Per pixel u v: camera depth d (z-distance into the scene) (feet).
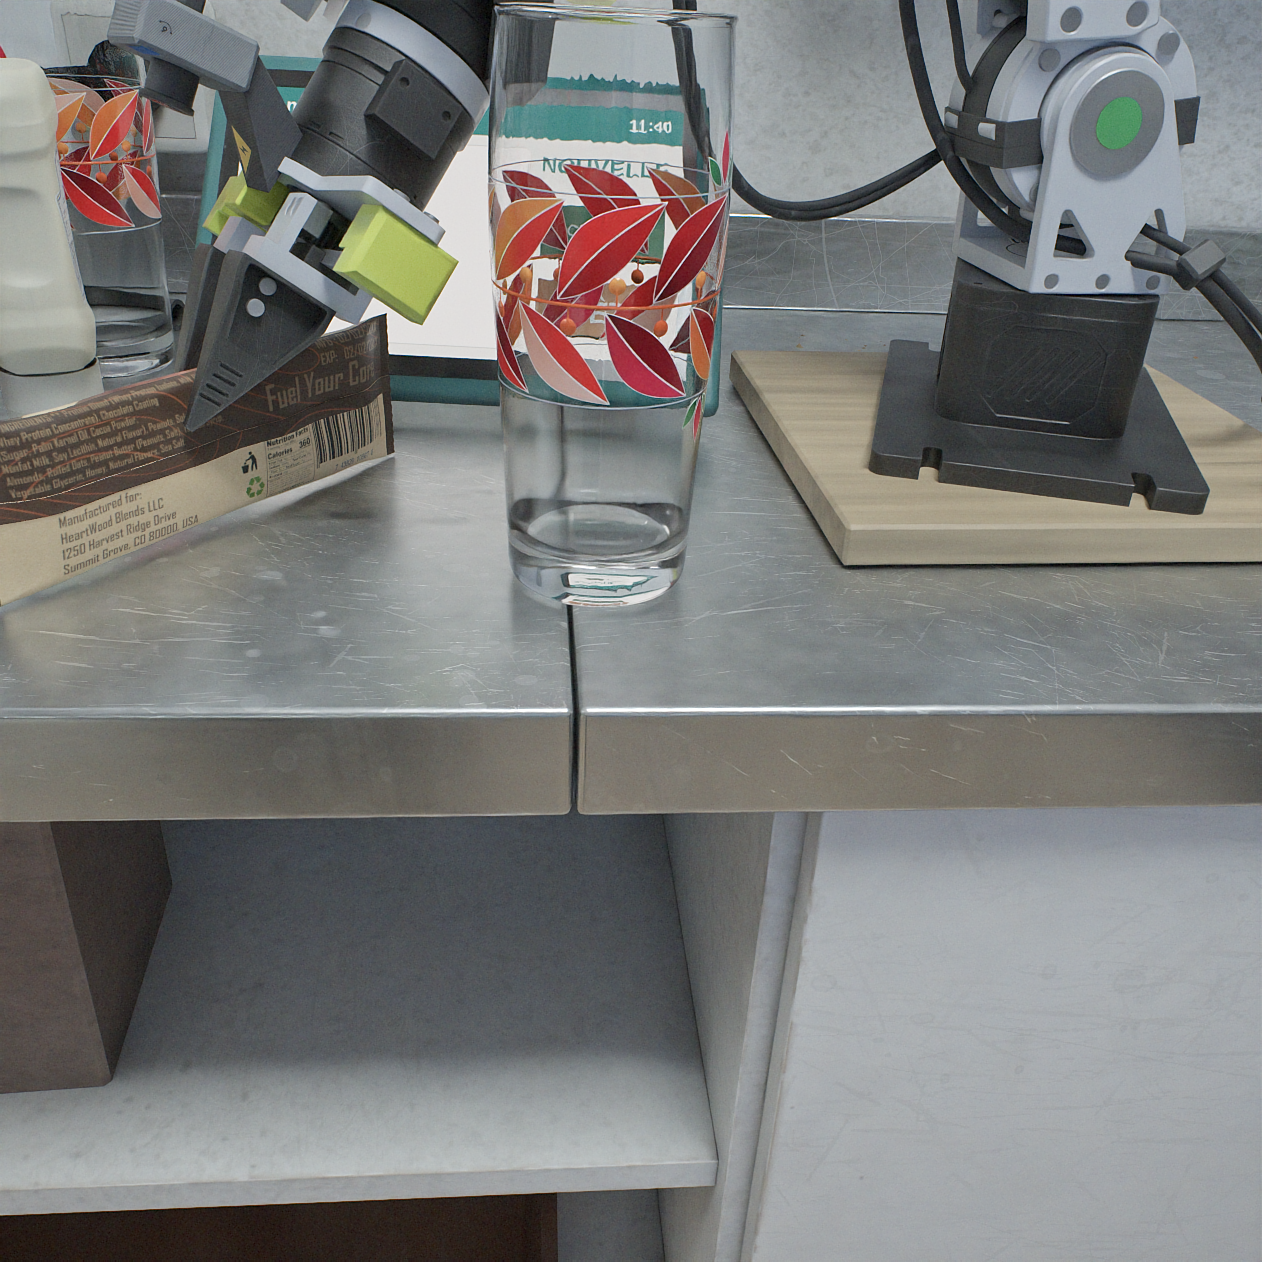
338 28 1.289
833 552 1.447
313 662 1.163
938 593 1.361
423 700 1.112
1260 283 2.567
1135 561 1.445
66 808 1.120
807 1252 1.639
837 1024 1.411
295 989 1.940
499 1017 1.908
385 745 1.112
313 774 1.122
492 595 1.306
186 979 1.948
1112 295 1.535
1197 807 1.283
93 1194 1.624
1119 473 1.485
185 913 2.082
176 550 1.368
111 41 1.211
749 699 1.140
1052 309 1.530
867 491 1.471
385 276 1.148
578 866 2.240
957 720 1.149
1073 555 1.428
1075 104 1.395
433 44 1.267
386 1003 1.923
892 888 1.307
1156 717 1.167
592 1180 1.693
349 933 2.058
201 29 1.162
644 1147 1.708
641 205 1.053
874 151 2.432
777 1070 1.470
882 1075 1.464
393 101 1.242
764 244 2.443
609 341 1.115
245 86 1.205
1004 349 1.570
